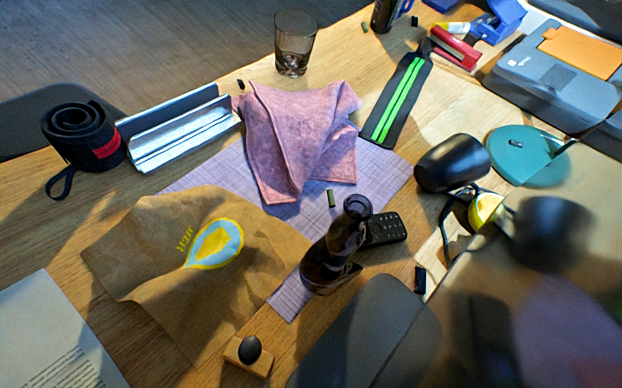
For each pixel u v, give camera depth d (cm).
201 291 42.2
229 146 59.4
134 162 53.0
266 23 209.7
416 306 48.0
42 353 39.9
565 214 23.5
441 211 59.7
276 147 57.1
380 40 86.3
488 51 90.8
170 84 167.4
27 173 50.8
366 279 50.2
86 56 167.1
